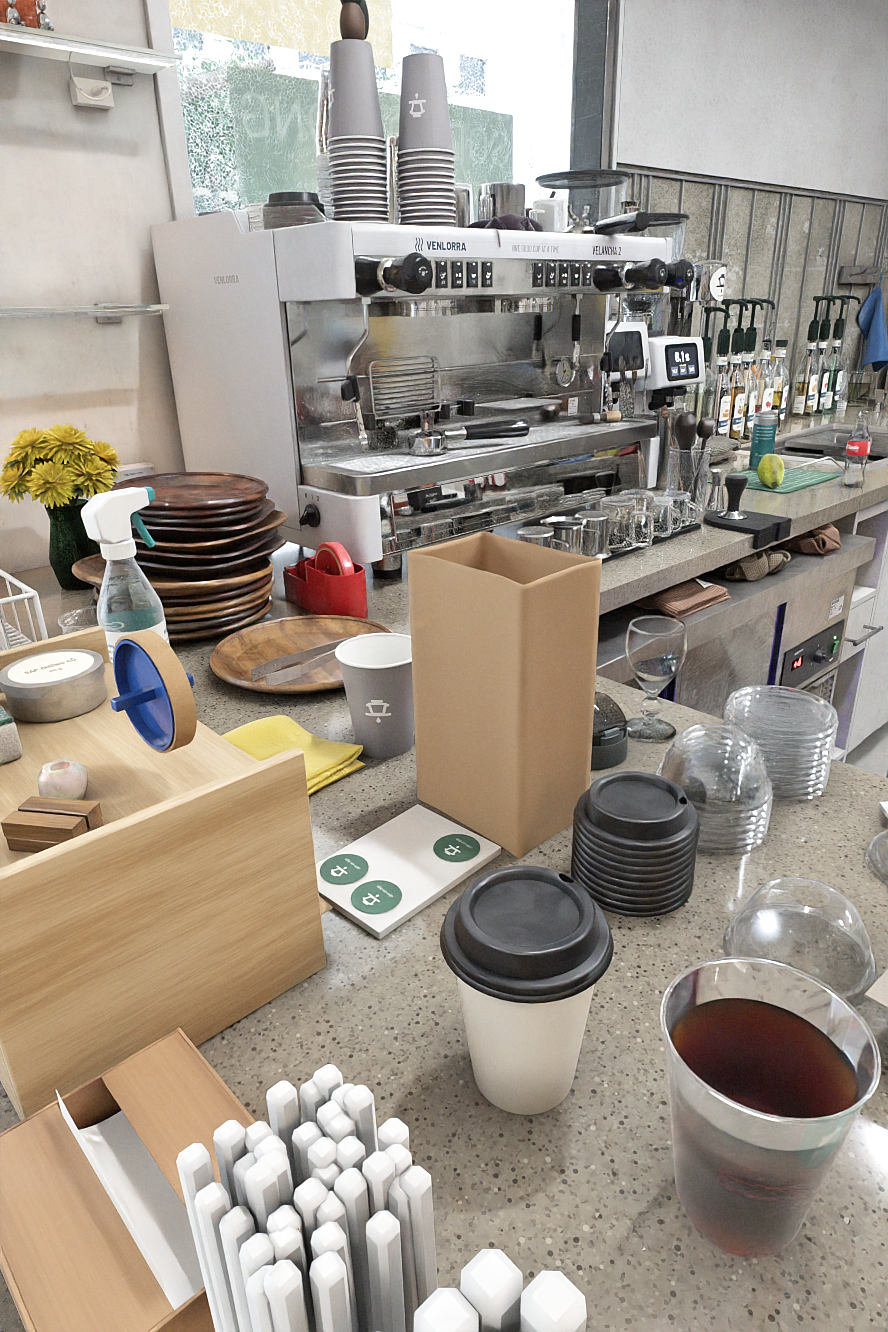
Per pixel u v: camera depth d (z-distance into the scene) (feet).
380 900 2.107
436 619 2.278
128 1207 1.233
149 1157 1.317
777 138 8.868
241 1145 0.705
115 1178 1.277
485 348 5.106
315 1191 0.649
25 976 1.422
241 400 4.640
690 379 6.850
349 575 3.932
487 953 1.410
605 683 3.323
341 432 4.567
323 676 3.378
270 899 1.755
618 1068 1.661
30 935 1.407
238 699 3.267
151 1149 1.258
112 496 2.704
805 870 2.217
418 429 4.689
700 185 8.255
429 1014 1.798
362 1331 0.716
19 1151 1.260
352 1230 0.662
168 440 5.353
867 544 6.298
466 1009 1.522
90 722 2.075
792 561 5.891
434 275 4.096
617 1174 1.460
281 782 1.685
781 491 6.427
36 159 4.436
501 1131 1.541
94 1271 1.100
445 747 2.421
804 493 6.390
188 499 3.932
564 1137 1.527
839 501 6.118
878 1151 1.488
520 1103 1.554
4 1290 1.310
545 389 5.570
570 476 5.221
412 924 2.060
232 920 1.700
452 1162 1.488
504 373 5.274
